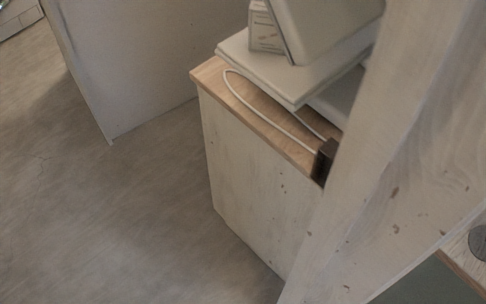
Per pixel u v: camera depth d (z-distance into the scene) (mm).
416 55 258
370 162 375
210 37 1652
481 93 245
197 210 1580
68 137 1780
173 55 1607
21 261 1440
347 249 557
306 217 903
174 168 1688
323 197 521
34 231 1515
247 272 1441
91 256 1465
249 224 1276
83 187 1634
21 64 2073
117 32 1354
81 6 1184
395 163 366
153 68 1595
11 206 1576
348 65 770
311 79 729
